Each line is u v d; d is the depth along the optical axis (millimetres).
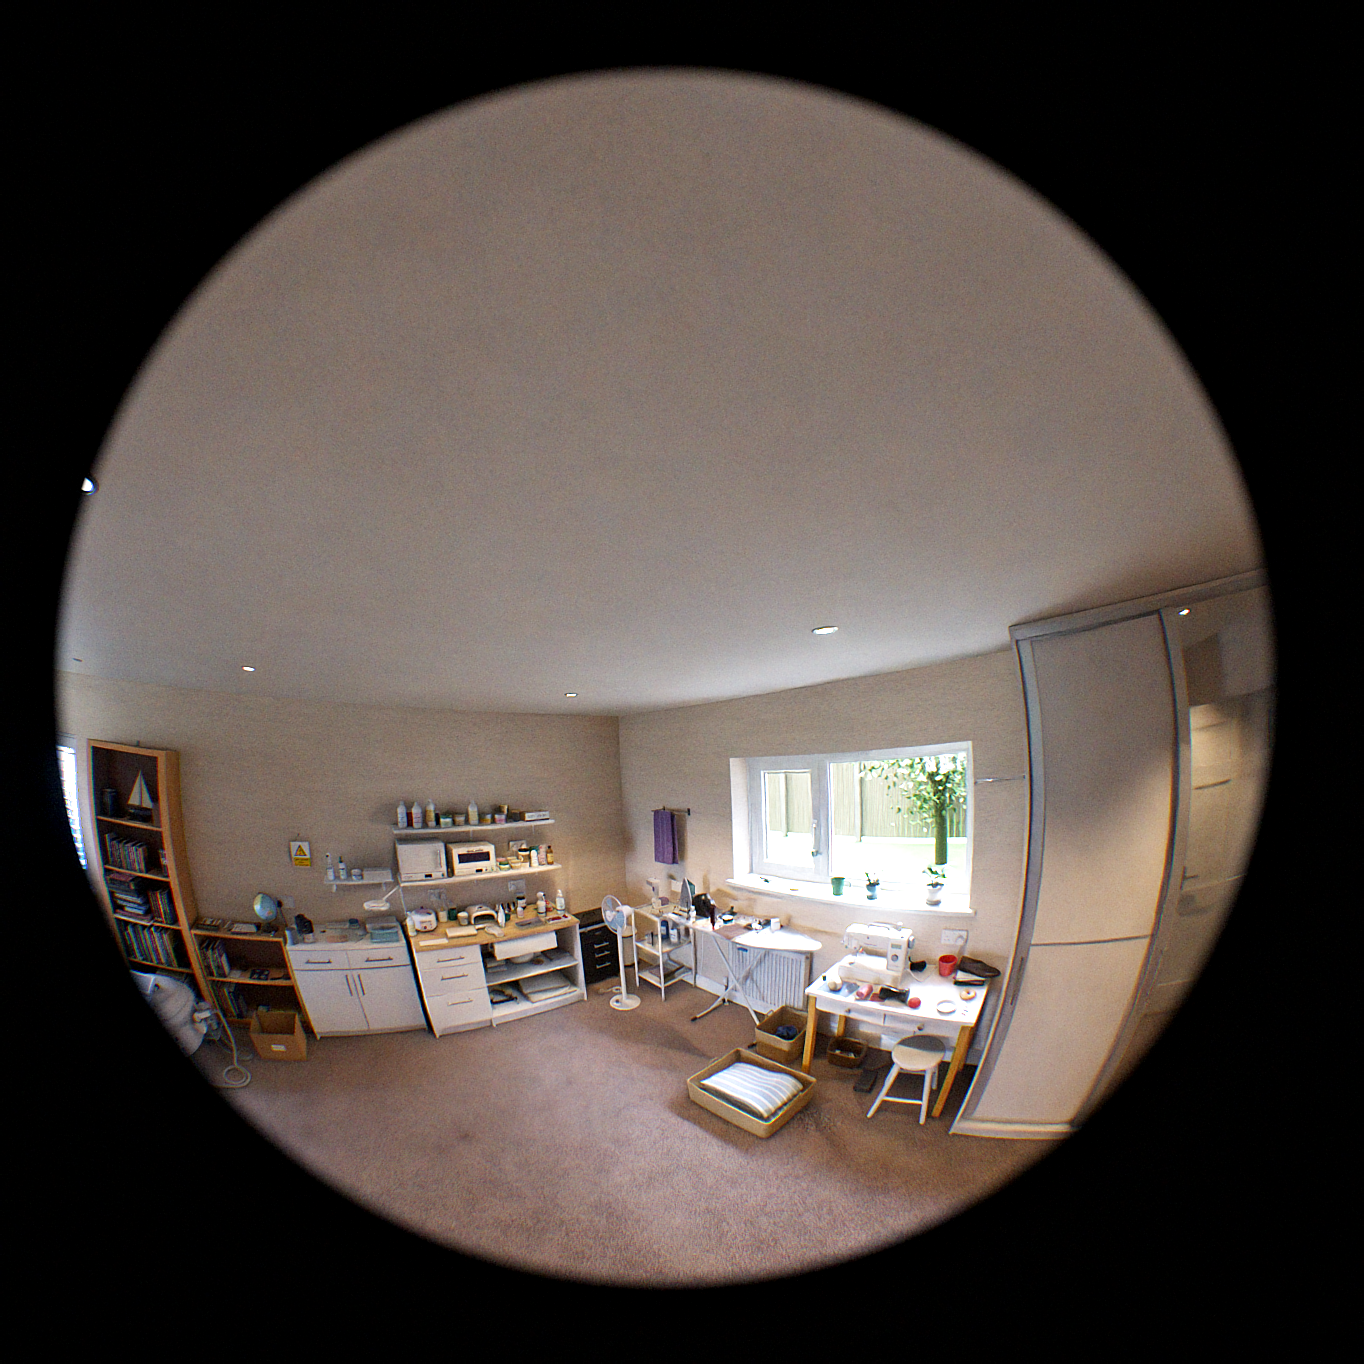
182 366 110
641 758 3812
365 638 1067
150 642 707
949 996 1322
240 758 1847
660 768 3603
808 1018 1707
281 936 1589
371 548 579
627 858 3860
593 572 786
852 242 167
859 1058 1612
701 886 3110
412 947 2109
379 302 183
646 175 127
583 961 3003
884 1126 1030
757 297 237
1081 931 814
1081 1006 675
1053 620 1072
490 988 2575
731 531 650
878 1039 1755
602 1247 451
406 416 326
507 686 2066
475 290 205
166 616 580
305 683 1699
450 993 2085
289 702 2187
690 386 345
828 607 1041
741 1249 426
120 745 950
